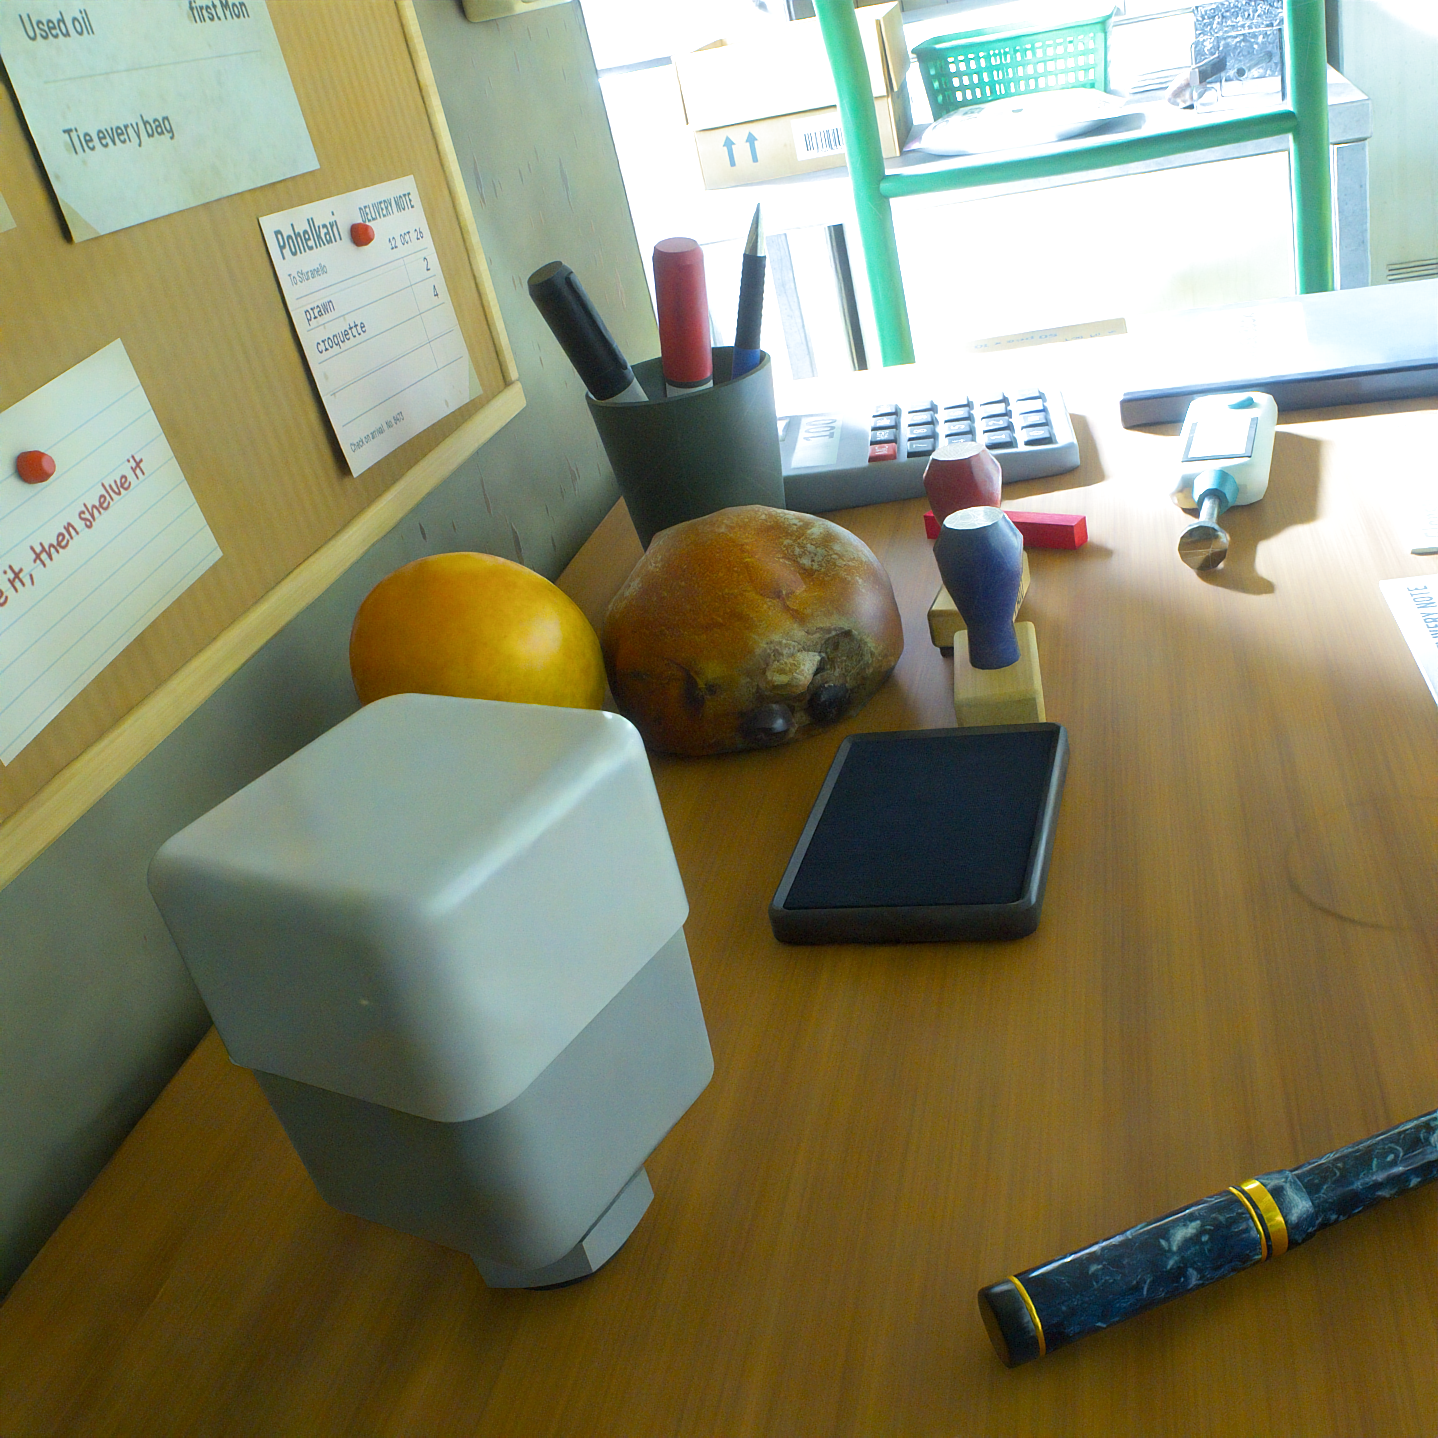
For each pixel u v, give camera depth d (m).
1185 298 2.996
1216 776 0.420
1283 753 0.424
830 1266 0.291
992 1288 0.260
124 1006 0.403
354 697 0.531
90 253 0.397
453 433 0.595
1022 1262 0.283
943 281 3.046
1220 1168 0.294
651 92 2.913
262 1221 0.331
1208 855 0.387
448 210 0.609
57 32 0.387
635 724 0.486
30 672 0.361
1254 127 0.970
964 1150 0.311
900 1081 0.333
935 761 0.435
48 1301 0.321
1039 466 0.652
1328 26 3.008
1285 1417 0.245
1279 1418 0.245
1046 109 1.655
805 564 0.483
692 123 1.779
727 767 0.477
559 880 0.247
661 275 0.520
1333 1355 0.253
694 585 0.469
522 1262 0.261
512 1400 0.276
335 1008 0.238
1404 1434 0.238
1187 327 0.774
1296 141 0.976
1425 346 0.677
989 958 0.366
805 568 0.482
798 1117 0.329
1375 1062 0.312
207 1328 0.306
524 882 0.240
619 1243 0.297
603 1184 0.270
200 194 0.442
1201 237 2.934
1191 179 2.884
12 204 0.370
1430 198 2.978
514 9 0.659
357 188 0.538
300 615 0.502
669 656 0.467
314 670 0.508
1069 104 1.649
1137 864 0.389
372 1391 0.284
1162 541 0.572
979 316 3.071
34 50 0.378
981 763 0.430
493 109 0.690
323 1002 0.239
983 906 0.367
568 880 0.249
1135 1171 0.298
